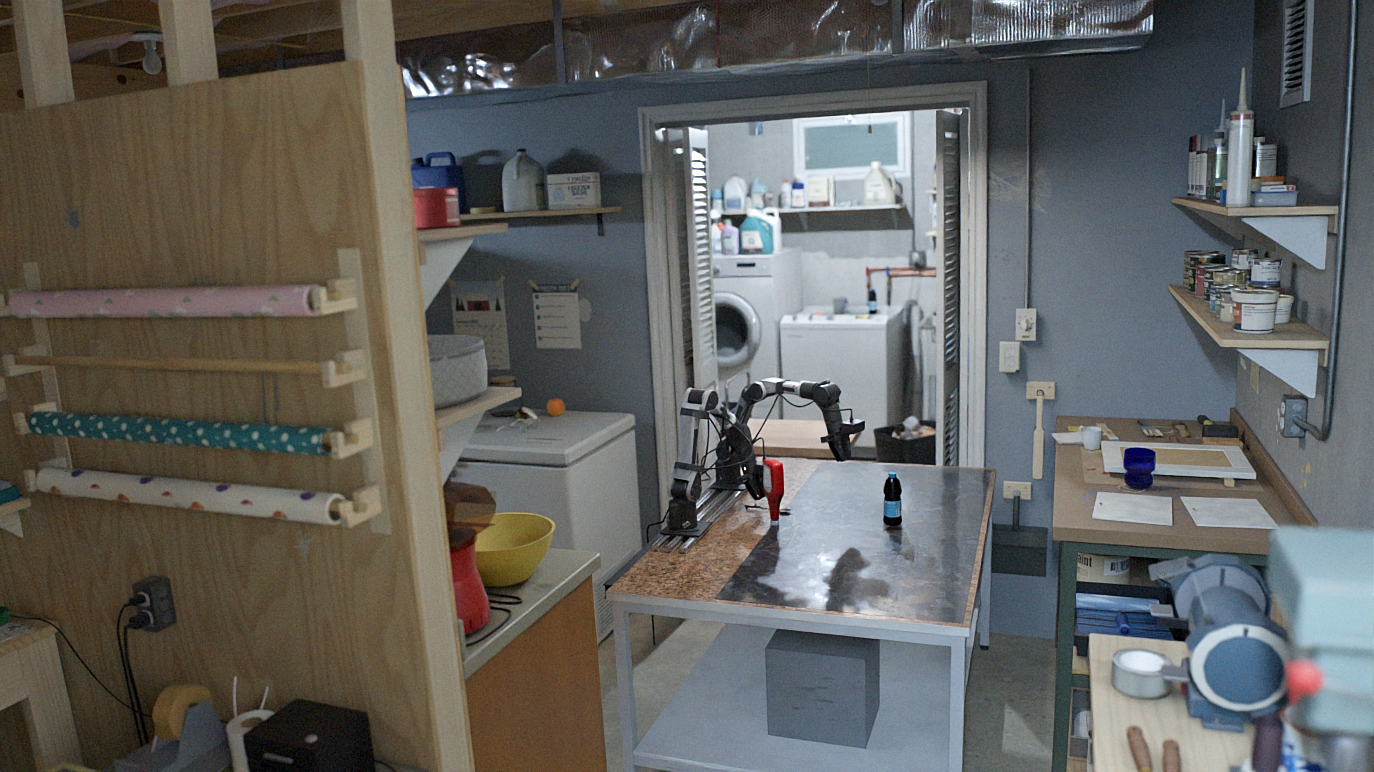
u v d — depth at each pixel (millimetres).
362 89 1520
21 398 1982
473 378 1879
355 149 1544
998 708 3227
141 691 2034
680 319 4071
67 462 1964
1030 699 3271
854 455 6239
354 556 1723
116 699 2074
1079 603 2798
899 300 6735
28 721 2058
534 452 3549
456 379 1841
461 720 1827
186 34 1666
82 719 2139
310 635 1806
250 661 1884
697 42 3240
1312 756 1230
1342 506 1999
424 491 1705
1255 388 2945
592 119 3946
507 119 4085
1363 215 1903
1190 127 3176
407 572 1686
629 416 4015
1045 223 3406
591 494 3690
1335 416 2075
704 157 4132
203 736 1809
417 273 1669
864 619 2362
